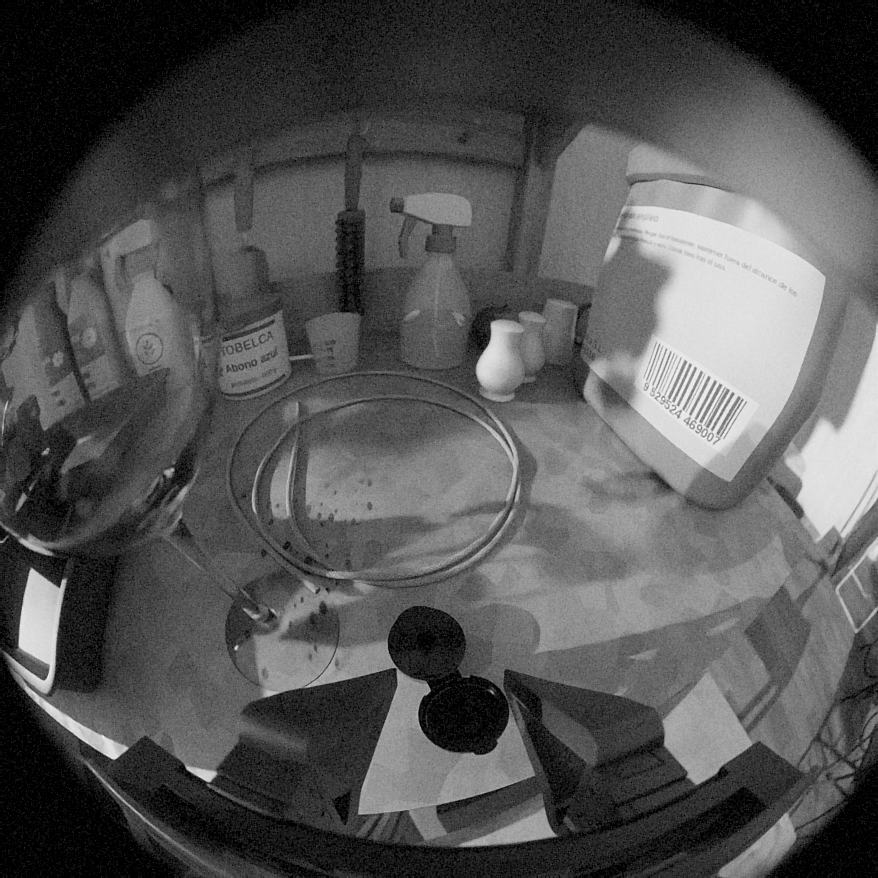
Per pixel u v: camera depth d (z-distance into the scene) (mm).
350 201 257
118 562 116
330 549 168
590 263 479
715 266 137
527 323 297
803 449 1399
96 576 84
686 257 156
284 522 176
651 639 143
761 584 167
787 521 224
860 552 792
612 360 266
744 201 93
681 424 205
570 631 147
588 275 497
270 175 229
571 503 216
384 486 209
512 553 182
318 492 198
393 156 274
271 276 343
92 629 64
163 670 85
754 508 234
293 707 52
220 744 71
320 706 58
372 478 213
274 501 186
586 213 402
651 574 176
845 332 820
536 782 417
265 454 217
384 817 232
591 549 188
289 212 285
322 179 267
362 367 336
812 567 1120
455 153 267
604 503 219
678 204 142
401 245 252
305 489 198
